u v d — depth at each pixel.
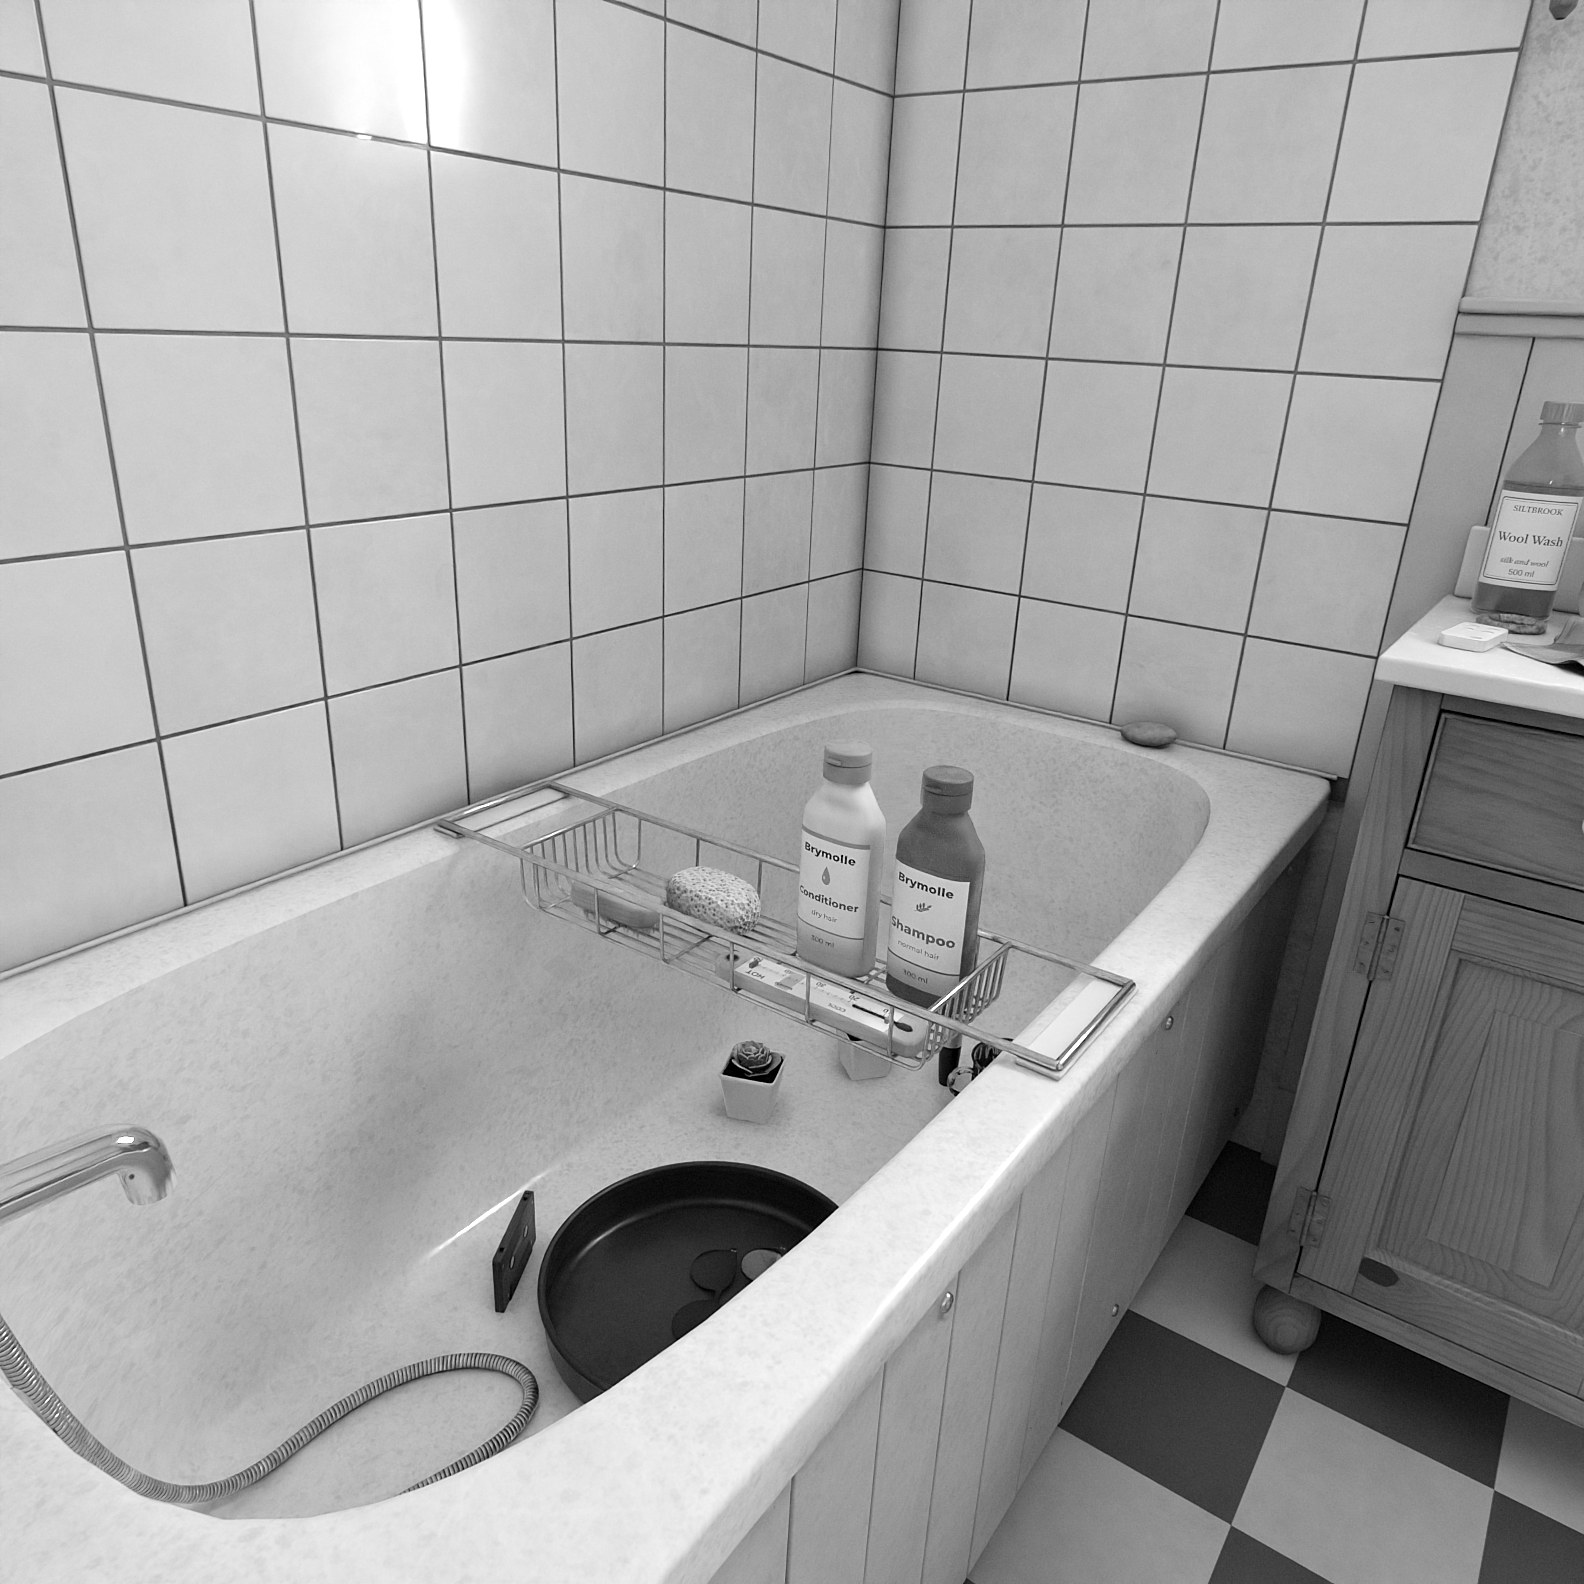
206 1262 0.992
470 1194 1.236
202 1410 0.985
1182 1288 1.405
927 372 1.602
